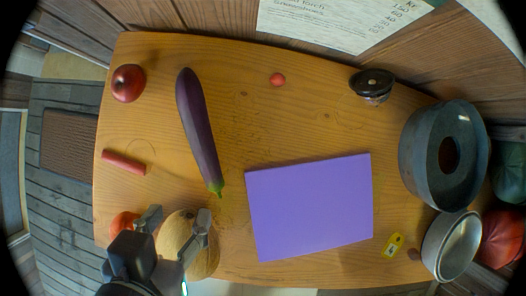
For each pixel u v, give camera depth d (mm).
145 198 416
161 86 402
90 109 1236
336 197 435
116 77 334
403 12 204
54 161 1224
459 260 441
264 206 425
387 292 1529
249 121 421
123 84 338
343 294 1488
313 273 458
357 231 446
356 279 469
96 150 399
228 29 392
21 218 1191
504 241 376
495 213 444
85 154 1248
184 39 398
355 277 469
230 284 617
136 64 357
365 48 337
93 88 1226
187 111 364
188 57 402
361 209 442
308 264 455
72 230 1290
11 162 1075
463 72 302
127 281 106
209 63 407
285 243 434
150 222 197
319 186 431
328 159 437
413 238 475
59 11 274
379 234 464
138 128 405
